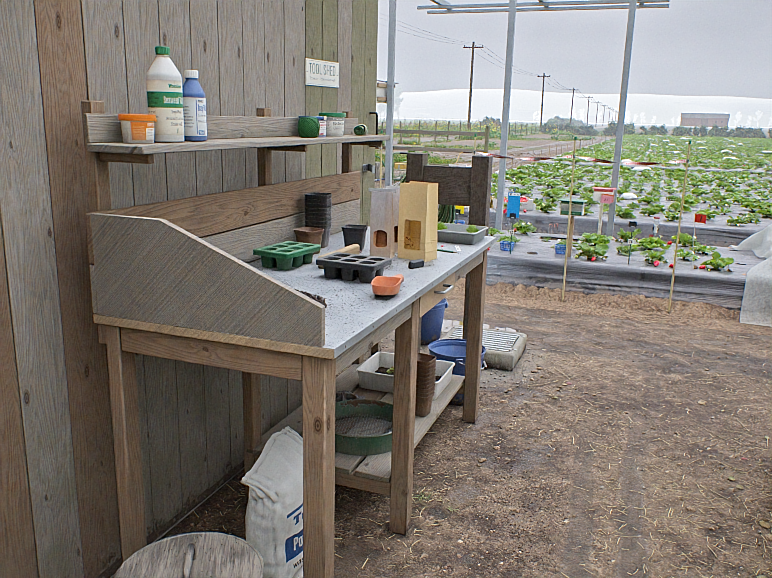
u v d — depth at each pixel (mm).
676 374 3949
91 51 1816
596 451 2999
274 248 2376
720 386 3781
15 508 1742
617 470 2839
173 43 2112
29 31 1633
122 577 1490
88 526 1993
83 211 1850
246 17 2461
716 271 5294
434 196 2510
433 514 2493
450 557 2251
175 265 1655
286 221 2644
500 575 2168
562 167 16424
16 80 1614
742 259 5782
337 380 3178
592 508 2556
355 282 2178
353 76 3730
